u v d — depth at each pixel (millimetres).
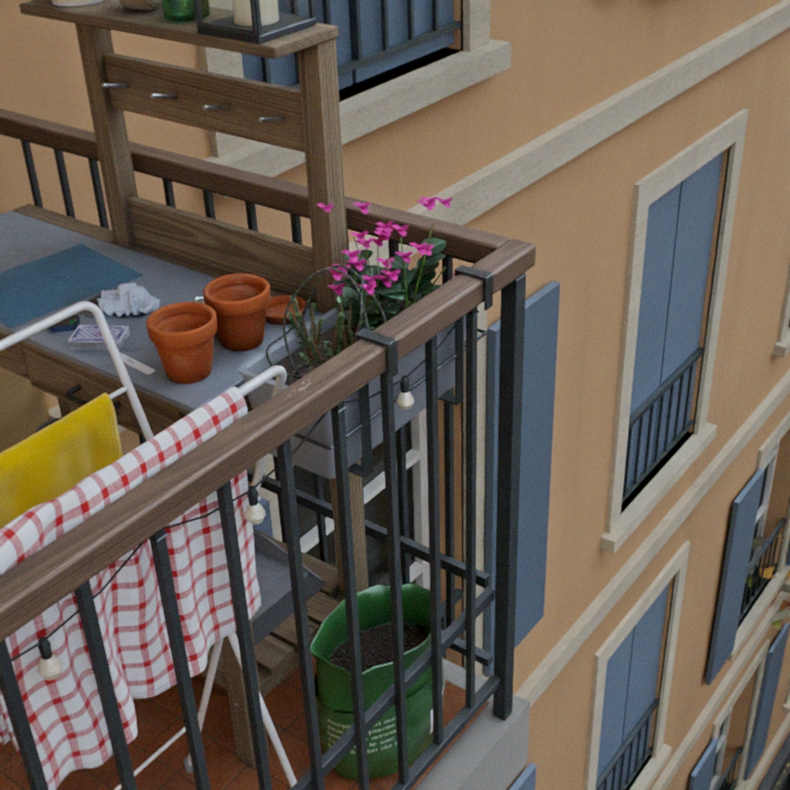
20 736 1187
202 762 1474
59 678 1250
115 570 1296
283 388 1485
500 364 1857
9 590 1112
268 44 1644
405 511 2232
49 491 1579
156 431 1833
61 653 1239
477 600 2092
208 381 1780
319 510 2368
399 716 1923
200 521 1387
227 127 1935
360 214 1919
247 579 1497
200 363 1758
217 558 1429
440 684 2009
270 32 1657
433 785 2150
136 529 1214
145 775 2176
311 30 1706
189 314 1803
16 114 2455
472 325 1720
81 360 1853
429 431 1722
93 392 1899
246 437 1332
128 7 1857
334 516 2216
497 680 2221
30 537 1164
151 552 1344
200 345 1736
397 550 1735
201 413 1344
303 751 2212
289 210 2021
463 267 1700
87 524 1199
